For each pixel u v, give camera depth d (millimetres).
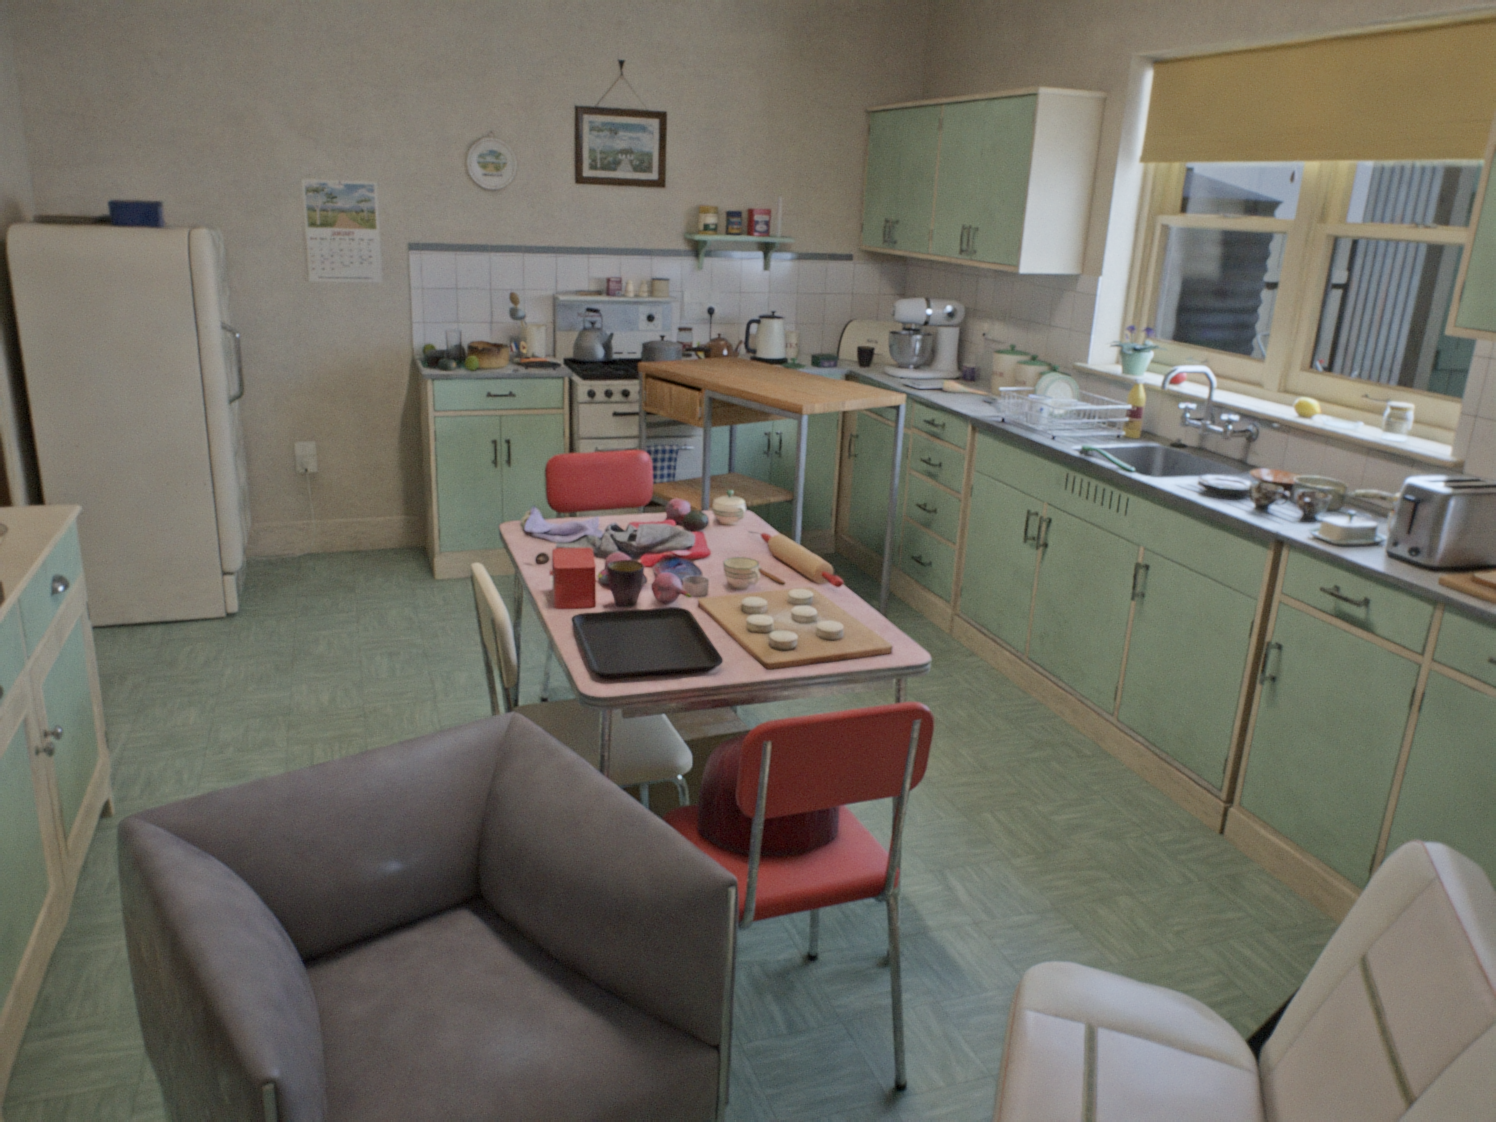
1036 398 4097
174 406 4164
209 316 4114
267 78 4663
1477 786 2477
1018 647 4162
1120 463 3564
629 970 1748
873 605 4922
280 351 4992
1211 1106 1813
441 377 4740
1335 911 2858
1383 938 1762
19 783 2264
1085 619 3770
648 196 5309
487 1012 1701
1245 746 3122
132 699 3762
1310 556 2865
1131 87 4168
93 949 2561
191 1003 1441
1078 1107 1780
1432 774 2579
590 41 5023
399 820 1910
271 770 3356
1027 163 4291
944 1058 2349
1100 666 3710
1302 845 2952
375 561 5202
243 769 3355
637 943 1728
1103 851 3126
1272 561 2995
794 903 2087
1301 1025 1864
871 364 5530
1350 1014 1731
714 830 2208
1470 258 2649
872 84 5496
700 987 1706
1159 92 4128
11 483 3932
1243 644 3106
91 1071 2218
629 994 1769
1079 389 4536
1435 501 2629
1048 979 2079
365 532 5331
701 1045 1750
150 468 4201
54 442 4072
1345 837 2820
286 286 4921
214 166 4696
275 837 1808
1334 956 1867
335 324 5032
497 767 2046
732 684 2263
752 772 1895
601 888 1764
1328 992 1832
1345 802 2813
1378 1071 1592
